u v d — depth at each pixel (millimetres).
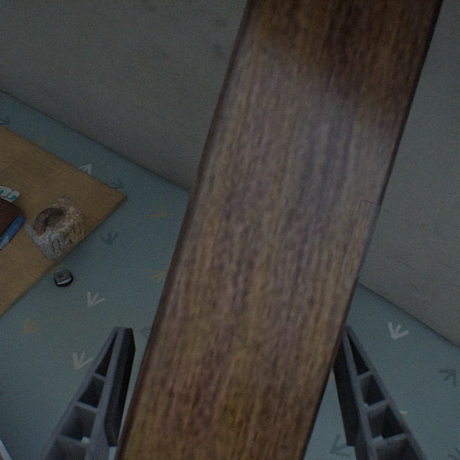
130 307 415
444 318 452
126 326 406
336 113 136
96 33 463
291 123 136
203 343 138
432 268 420
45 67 544
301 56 135
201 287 137
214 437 139
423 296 448
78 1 449
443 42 298
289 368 139
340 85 136
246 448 139
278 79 135
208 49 401
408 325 407
